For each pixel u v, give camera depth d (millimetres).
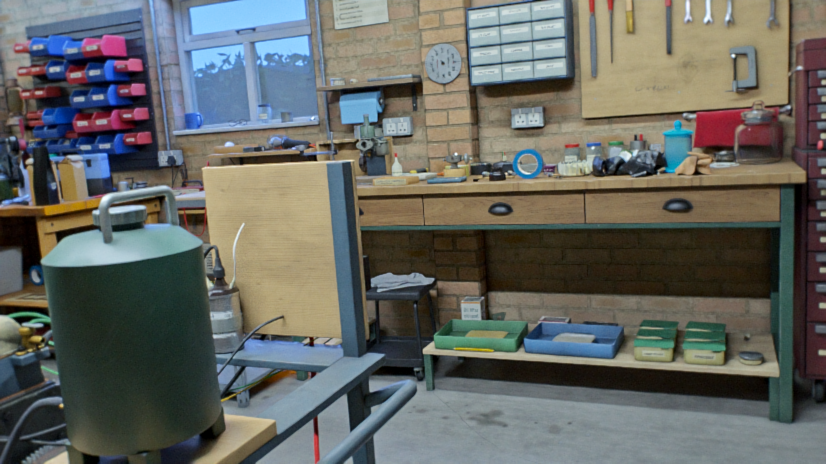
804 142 2654
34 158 3542
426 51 3406
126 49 4224
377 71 3639
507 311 3582
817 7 2859
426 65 3405
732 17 2952
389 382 3285
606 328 3070
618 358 2832
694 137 3036
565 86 3290
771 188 2478
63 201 3748
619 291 3349
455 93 3388
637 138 3207
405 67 3578
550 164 3328
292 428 937
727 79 2997
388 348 3495
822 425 2552
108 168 4016
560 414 2804
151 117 4247
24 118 4528
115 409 748
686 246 3203
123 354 741
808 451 2373
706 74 3024
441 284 3576
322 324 1238
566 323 3142
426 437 2685
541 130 3365
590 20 3151
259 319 1288
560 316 3480
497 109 3430
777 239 2994
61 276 736
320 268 1221
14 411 1132
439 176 3341
